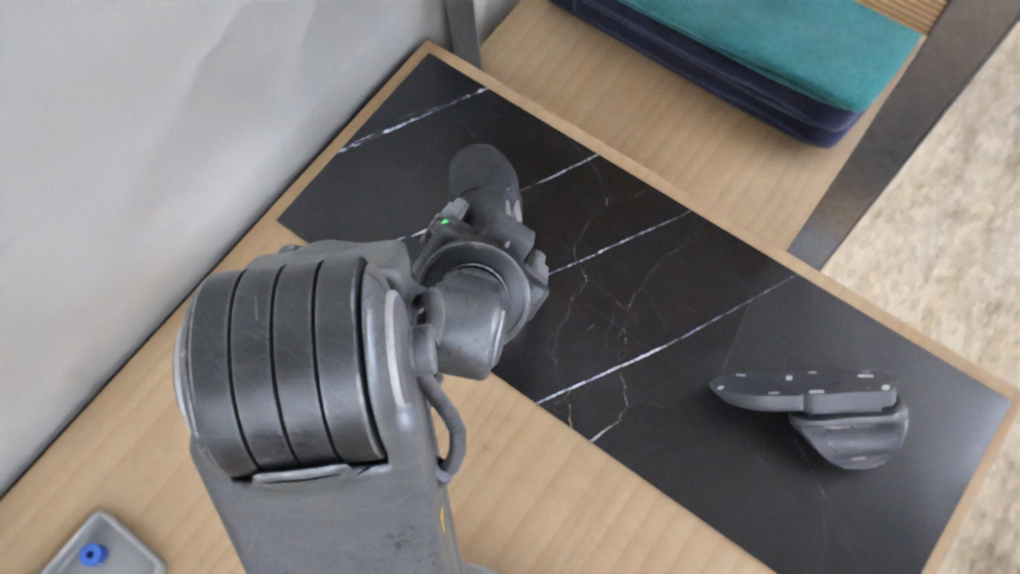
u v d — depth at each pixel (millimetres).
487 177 718
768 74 779
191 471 649
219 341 224
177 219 654
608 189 727
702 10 793
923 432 637
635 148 836
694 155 830
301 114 715
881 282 1621
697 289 688
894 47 771
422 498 260
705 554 612
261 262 301
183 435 661
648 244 706
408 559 277
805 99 780
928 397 647
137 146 574
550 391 660
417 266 537
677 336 674
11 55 456
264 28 615
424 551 275
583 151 742
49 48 473
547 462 642
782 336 670
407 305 289
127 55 522
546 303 689
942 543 608
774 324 674
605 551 615
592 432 647
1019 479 1471
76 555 626
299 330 224
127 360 703
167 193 627
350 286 231
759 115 831
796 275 690
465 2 766
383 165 745
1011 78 1786
